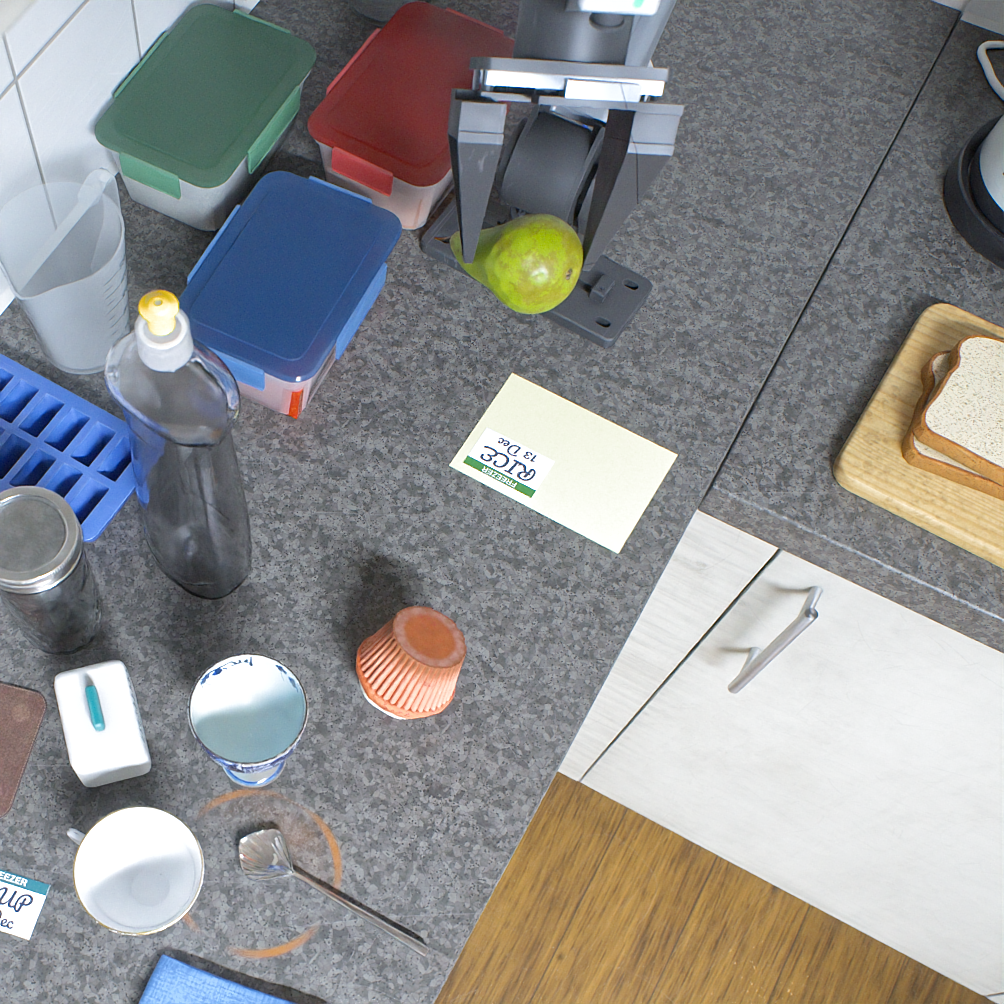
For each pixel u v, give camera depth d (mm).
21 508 694
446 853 748
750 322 892
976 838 1115
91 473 818
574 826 1674
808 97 973
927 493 817
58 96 846
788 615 968
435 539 830
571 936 1618
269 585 819
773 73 983
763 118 966
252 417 870
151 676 796
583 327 881
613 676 1230
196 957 727
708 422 861
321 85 989
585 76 566
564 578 817
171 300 570
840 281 904
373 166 864
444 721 780
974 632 826
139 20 889
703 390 871
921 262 909
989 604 803
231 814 760
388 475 850
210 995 707
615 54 571
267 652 801
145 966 726
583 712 781
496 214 911
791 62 988
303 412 871
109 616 813
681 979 1594
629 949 1610
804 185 939
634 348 886
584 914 1628
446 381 878
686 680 1154
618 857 1656
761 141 957
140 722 756
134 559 829
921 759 1048
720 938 1613
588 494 840
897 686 972
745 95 975
